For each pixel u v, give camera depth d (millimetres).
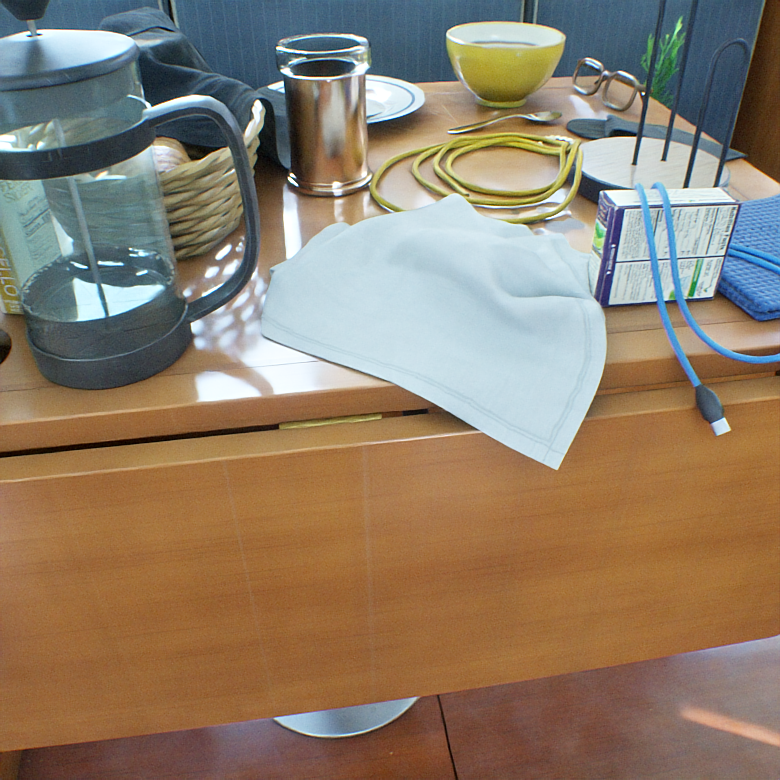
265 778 940
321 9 1222
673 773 938
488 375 432
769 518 525
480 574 509
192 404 414
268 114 626
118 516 423
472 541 486
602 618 568
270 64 1263
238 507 434
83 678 512
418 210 546
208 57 1241
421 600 516
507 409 429
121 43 358
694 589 565
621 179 614
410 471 438
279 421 430
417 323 462
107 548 437
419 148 721
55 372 420
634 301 491
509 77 793
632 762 952
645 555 527
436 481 446
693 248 471
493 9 1265
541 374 434
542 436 425
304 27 1236
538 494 468
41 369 430
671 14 1312
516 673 597
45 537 424
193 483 417
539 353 448
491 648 568
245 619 499
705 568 550
